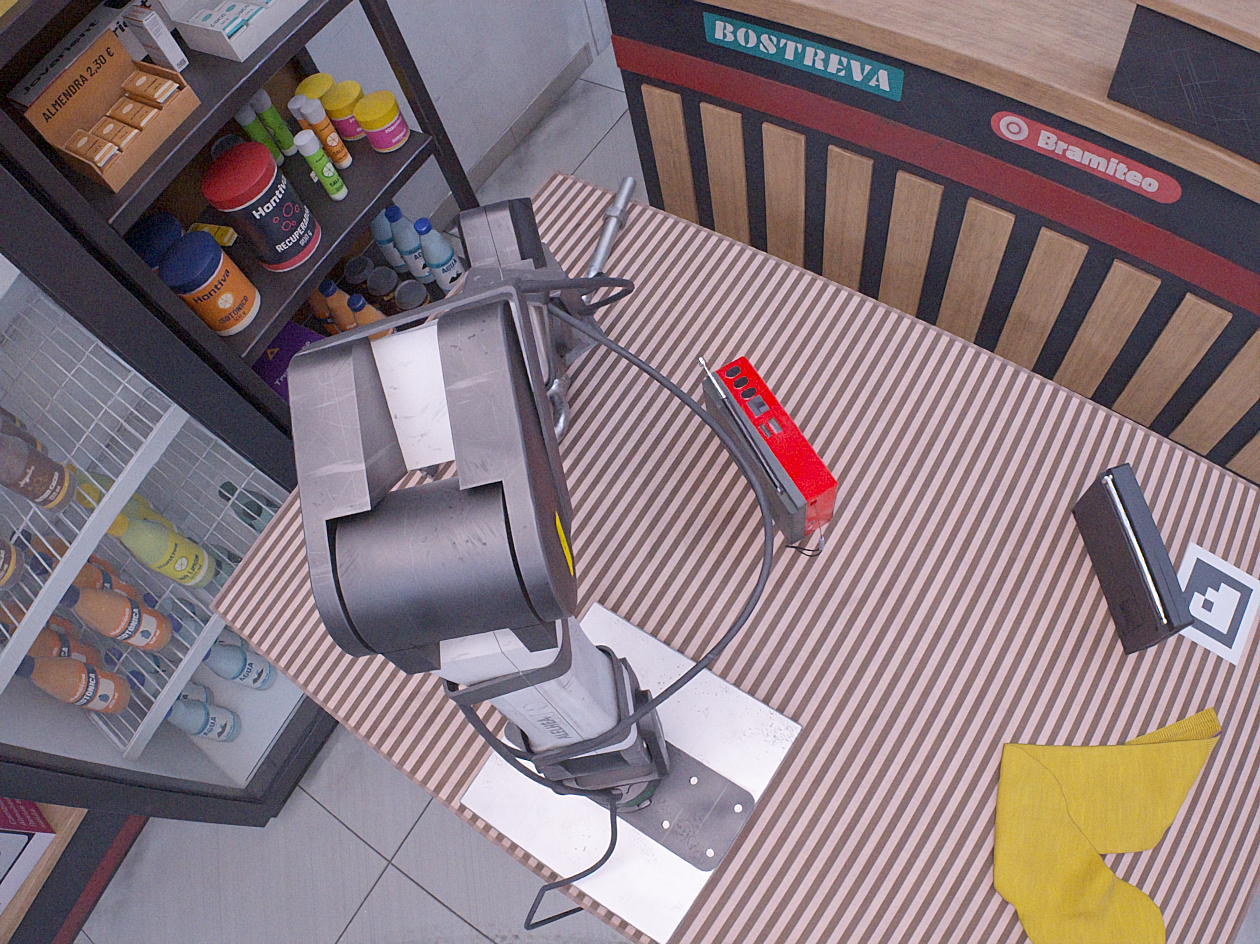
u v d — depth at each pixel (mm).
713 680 660
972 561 678
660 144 1278
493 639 344
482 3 1761
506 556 294
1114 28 793
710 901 599
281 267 1286
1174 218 839
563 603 306
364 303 1496
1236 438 1057
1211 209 794
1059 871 562
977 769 609
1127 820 565
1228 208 778
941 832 594
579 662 425
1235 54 617
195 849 1474
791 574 698
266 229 1207
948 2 838
